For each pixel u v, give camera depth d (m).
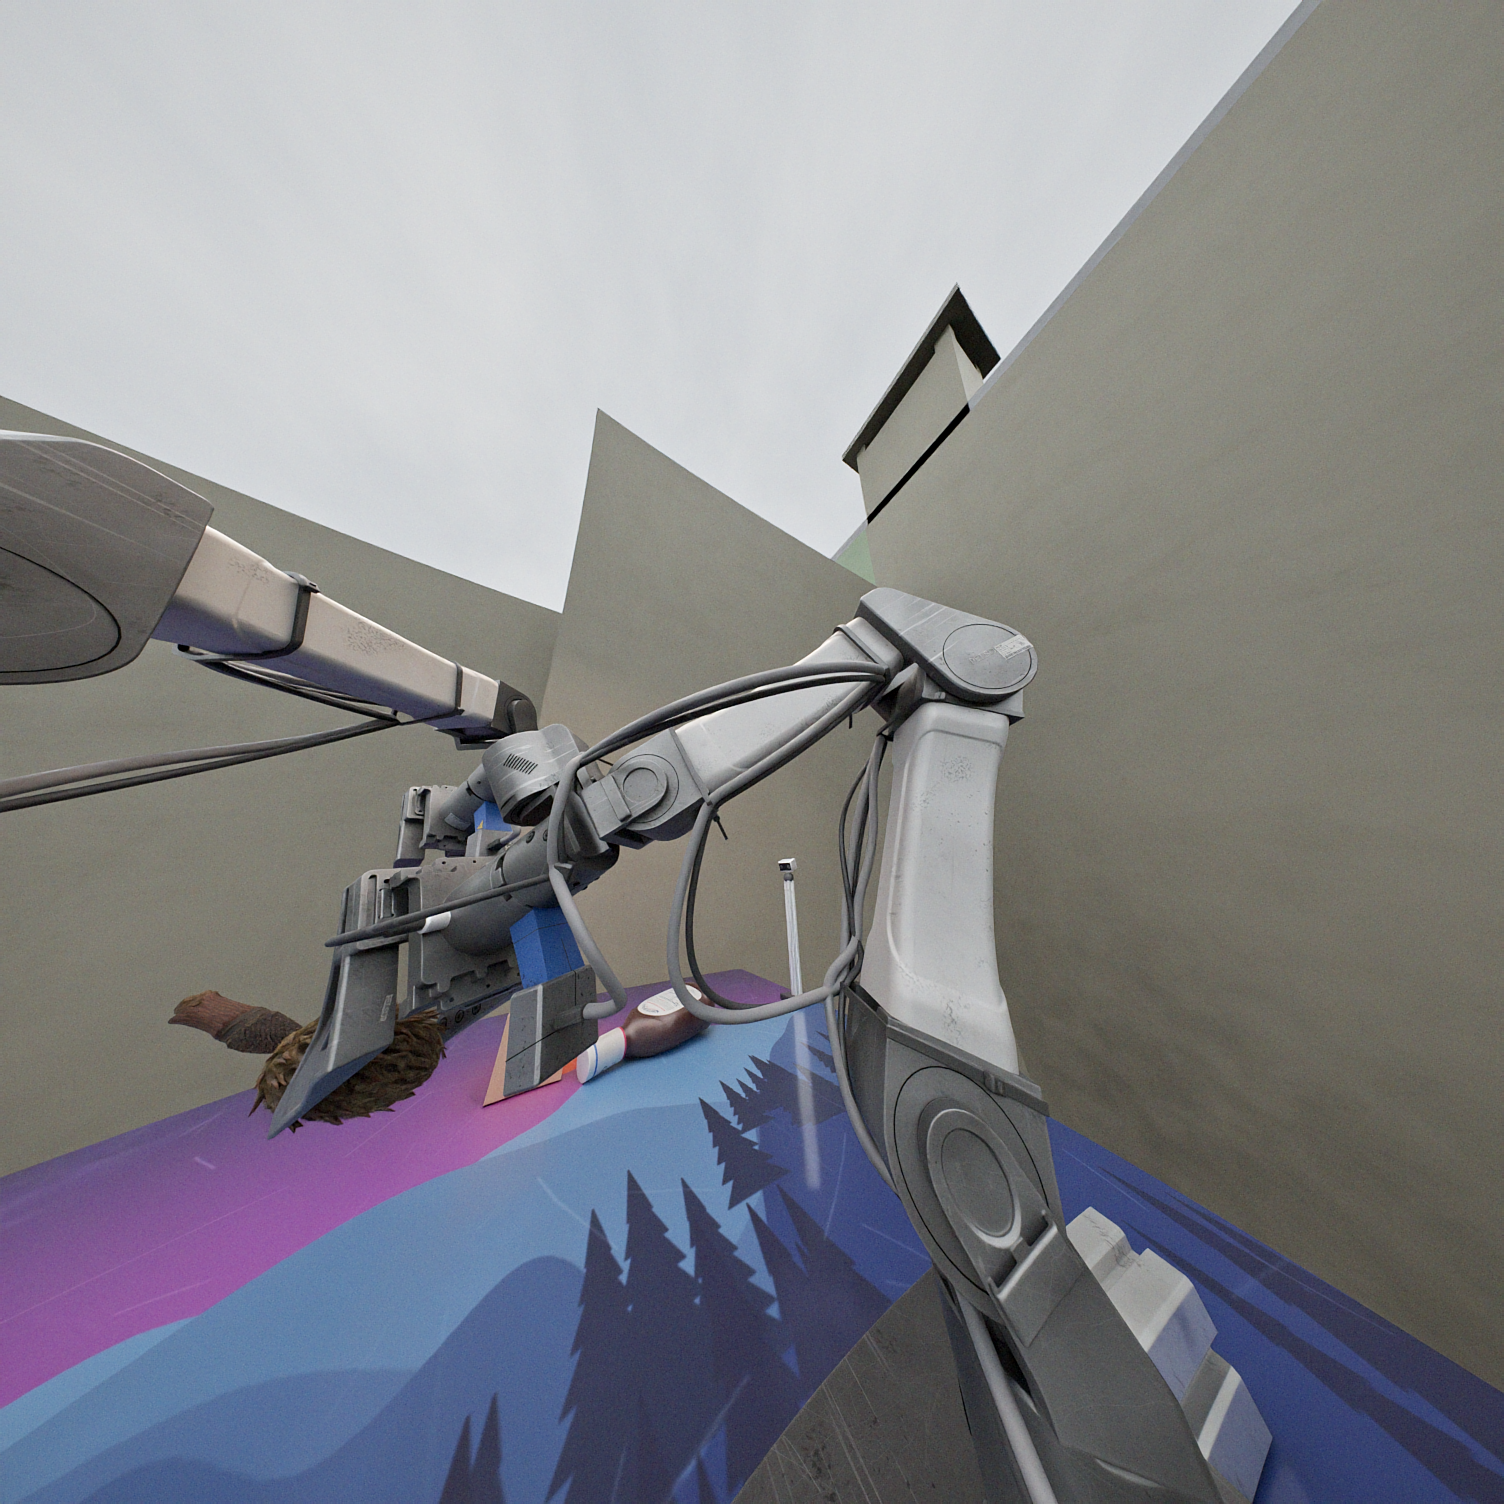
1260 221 1.791
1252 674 1.438
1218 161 1.962
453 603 2.327
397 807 1.866
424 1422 0.261
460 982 0.227
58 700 1.612
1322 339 1.566
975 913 0.198
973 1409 0.163
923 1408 0.207
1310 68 1.846
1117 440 1.908
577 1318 0.284
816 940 1.391
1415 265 1.497
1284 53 1.921
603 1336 0.274
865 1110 0.186
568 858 0.214
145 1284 0.387
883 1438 0.199
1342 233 1.626
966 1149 0.156
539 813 0.248
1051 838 1.761
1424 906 1.210
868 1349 0.221
